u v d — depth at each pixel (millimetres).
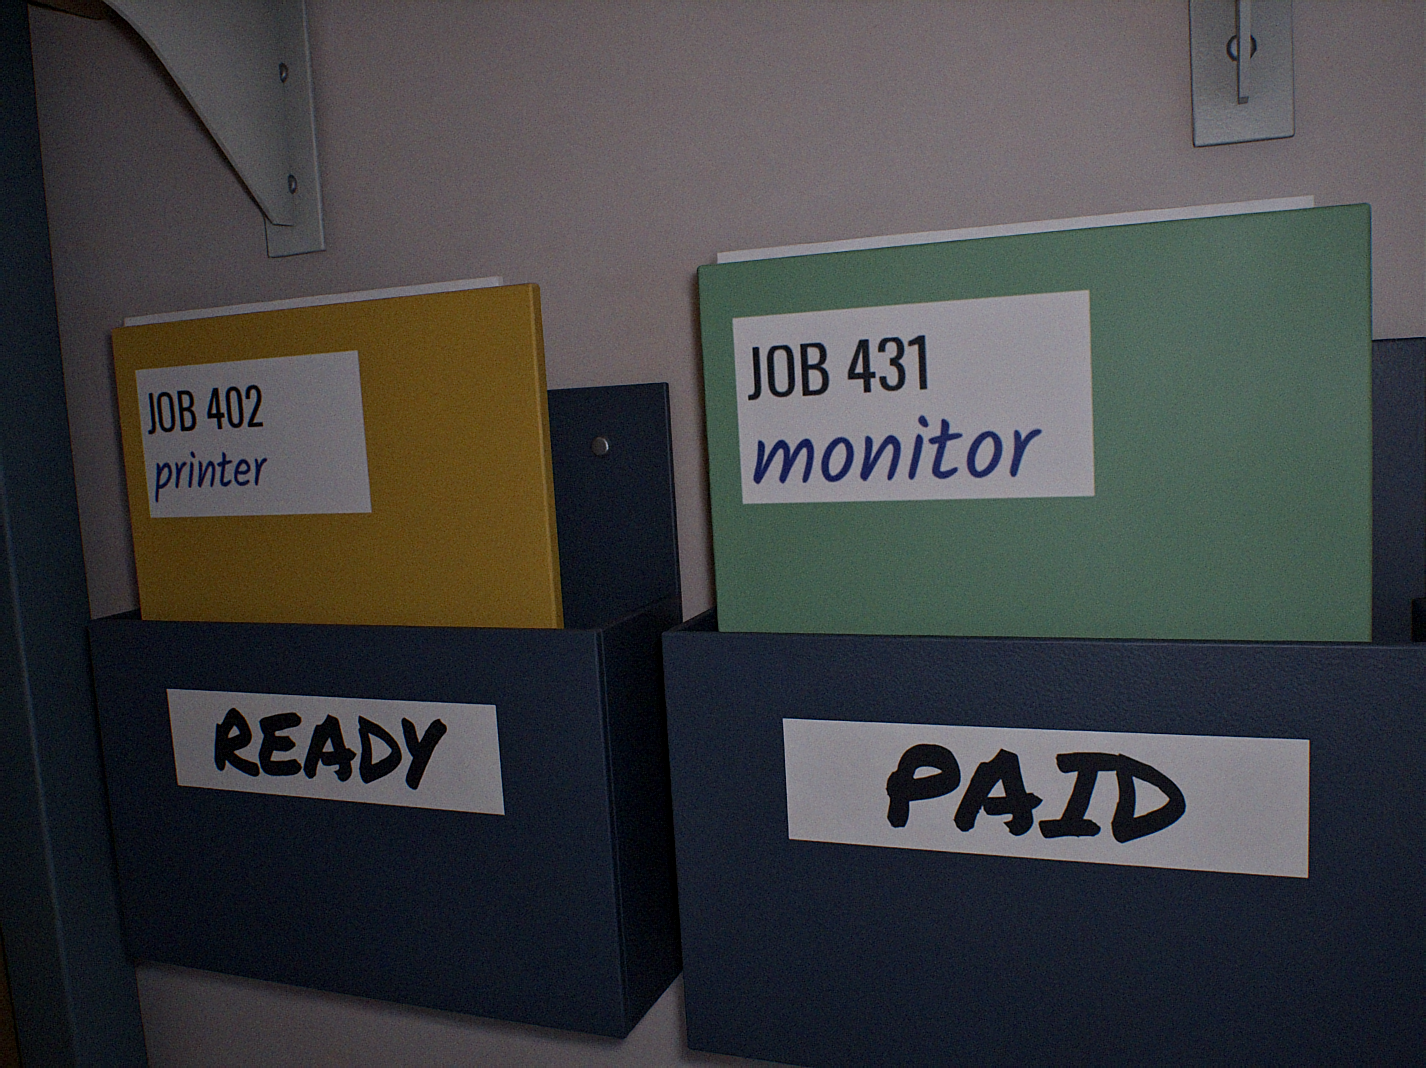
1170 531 302
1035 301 307
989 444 315
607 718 357
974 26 355
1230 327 291
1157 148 341
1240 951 296
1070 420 307
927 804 320
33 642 466
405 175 432
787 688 330
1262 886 292
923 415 321
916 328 319
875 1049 334
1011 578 318
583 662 352
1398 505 326
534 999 374
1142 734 297
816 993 339
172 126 468
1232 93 328
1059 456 309
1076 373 305
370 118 435
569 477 416
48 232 474
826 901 334
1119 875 304
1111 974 308
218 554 414
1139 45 340
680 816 347
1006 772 311
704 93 388
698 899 349
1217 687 290
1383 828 280
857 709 324
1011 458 314
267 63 431
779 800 335
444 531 380
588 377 415
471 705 368
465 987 383
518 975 375
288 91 439
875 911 329
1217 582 299
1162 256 295
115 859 500
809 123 376
